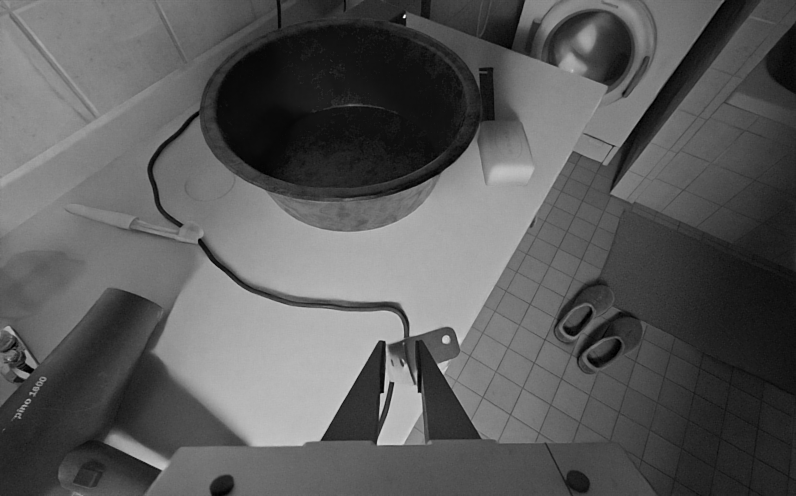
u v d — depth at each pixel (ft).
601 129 5.284
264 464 0.353
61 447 0.954
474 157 1.792
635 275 4.772
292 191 1.168
